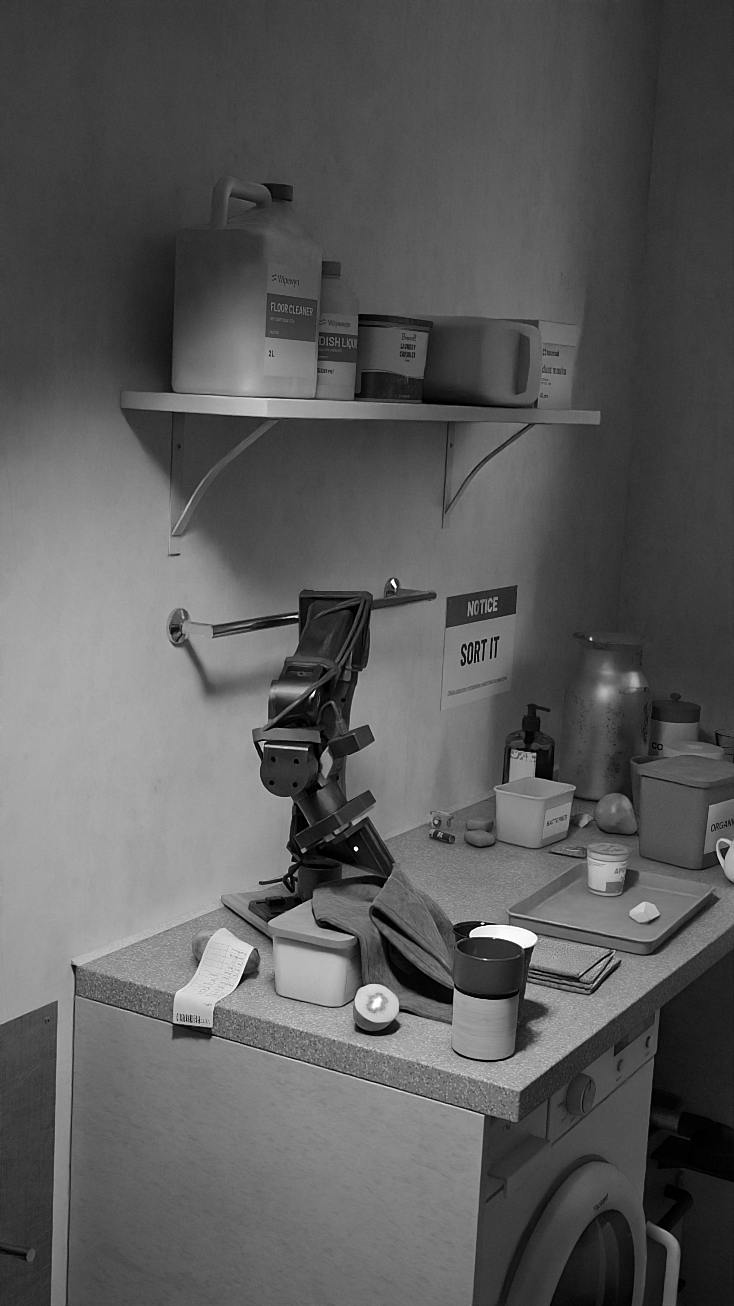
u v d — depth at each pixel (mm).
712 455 3422
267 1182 1974
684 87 3374
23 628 1950
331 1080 1911
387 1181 1885
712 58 3338
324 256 2410
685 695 3505
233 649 2328
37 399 1924
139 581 2128
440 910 2097
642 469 3503
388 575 2683
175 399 2006
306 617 2267
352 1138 1904
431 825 2856
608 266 3299
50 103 1885
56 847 2048
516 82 2865
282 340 2030
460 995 1858
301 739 2009
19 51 1833
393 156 2543
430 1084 1843
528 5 2869
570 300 3162
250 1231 1994
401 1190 1877
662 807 2686
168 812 2241
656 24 3363
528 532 3123
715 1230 2892
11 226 1855
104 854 2132
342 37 2383
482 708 3042
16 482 1910
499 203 2863
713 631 3459
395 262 2585
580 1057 1930
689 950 2272
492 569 3009
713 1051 2860
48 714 2006
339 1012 1981
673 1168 2798
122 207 2013
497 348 2439
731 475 3406
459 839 2780
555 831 2778
